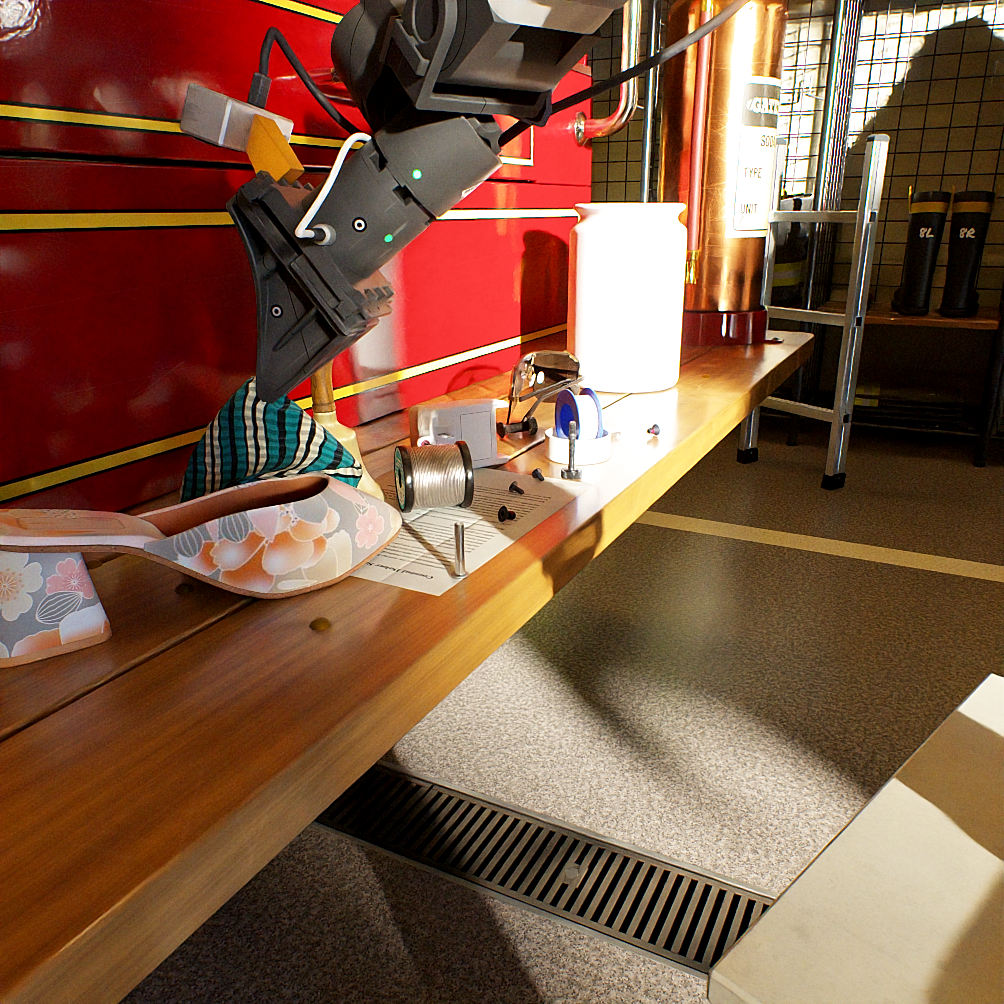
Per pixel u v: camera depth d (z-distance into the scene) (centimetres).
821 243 295.0
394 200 47.1
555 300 126.9
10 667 42.0
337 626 46.0
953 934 25.6
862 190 230.0
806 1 310.2
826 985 23.9
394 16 44.6
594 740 136.4
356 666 41.9
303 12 71.9
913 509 239.6
